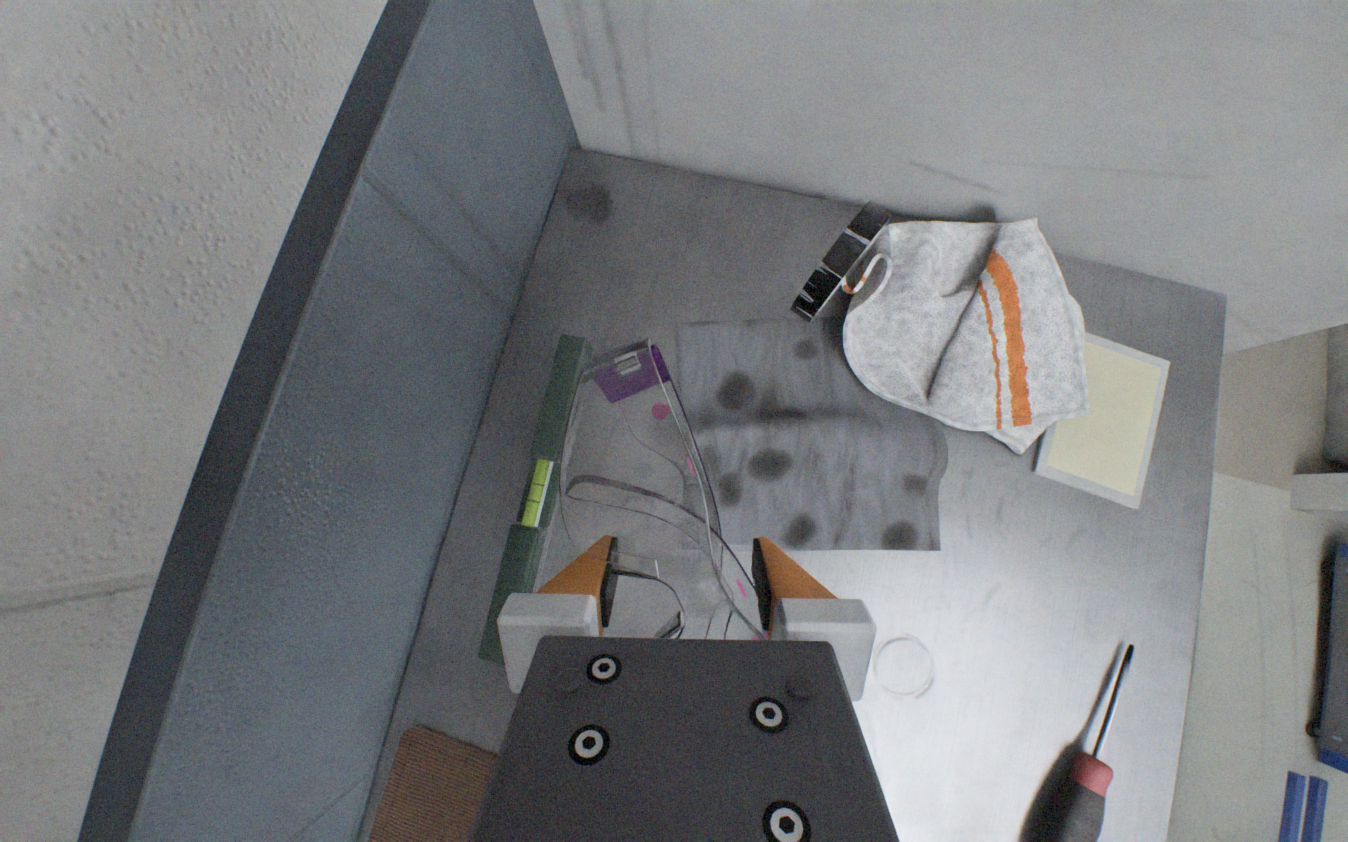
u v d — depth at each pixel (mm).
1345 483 1152
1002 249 429
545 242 489
